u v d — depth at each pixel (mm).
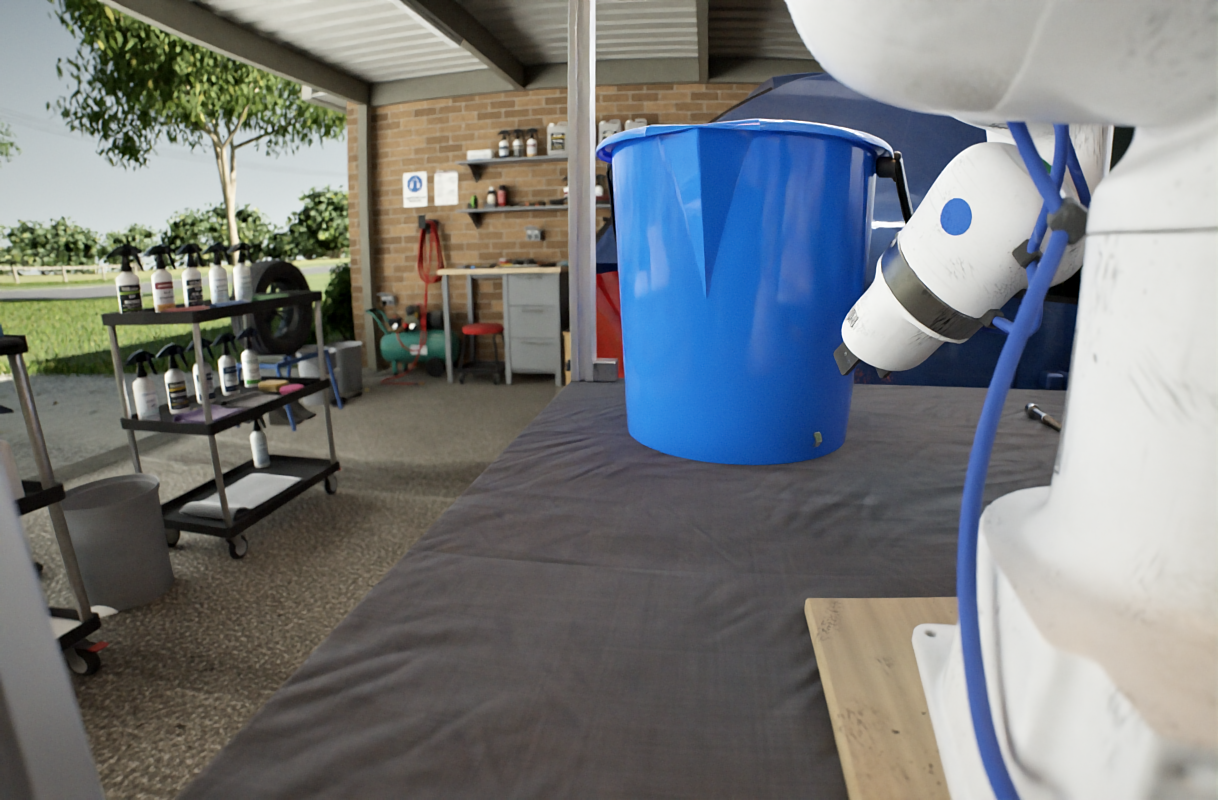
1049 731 124
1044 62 117
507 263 4633
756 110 1071
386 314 5282
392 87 4728
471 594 301
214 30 3007
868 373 999
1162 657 116
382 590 300
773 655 251
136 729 1150
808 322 460
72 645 1250
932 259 312
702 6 2914
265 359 3389
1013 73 122
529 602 295
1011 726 133
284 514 2303
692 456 502
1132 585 135
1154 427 130
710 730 208
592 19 698
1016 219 269
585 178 737
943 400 694
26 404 1158
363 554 2020
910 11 117
